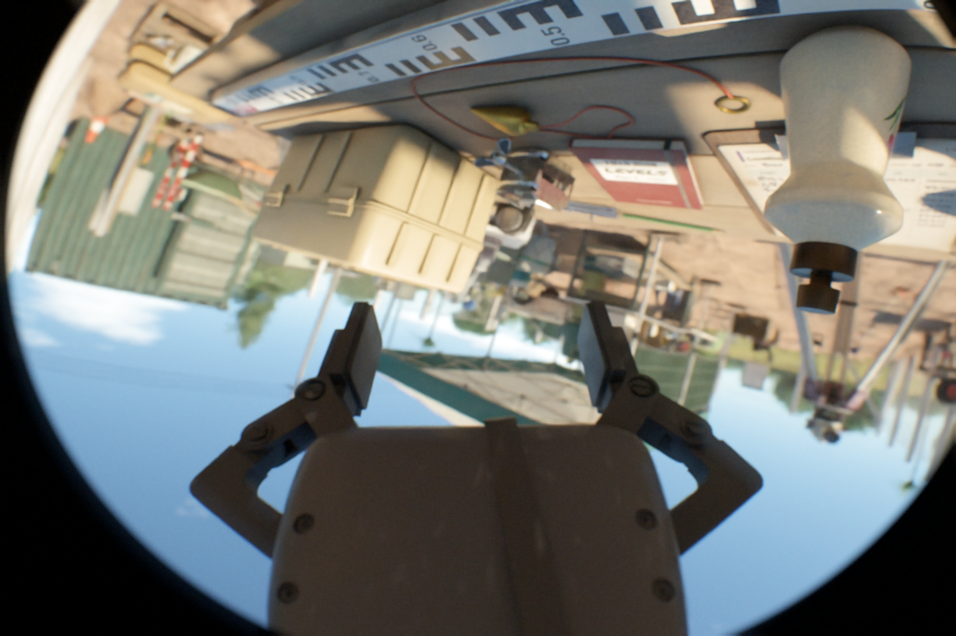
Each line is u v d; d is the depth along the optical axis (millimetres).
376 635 72
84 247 5110
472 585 82
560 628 71
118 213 5413
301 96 475
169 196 3825
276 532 104
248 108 566
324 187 582
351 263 507
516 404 6358
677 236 3381
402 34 305
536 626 71
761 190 456
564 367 8417
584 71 341
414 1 296
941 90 226
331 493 101
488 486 103
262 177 6228
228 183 4893
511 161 531
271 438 126
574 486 104
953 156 278
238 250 6734
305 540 90
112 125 4999
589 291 4411
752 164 403
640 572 86
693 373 5472
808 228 203
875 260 2769
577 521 96
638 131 412
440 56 322
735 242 3304
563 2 231
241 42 418
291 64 419
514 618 77
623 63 311
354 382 147
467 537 92
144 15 1826
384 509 97
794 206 202
